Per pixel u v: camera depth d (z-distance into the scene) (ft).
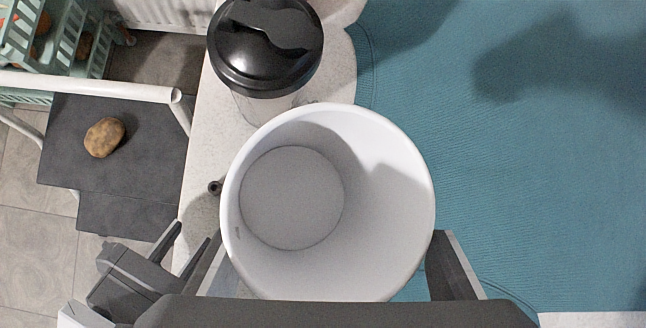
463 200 1.724
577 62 1.896
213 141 1.663
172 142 2.775
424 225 0.540
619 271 1.763
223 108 1.687
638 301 1.752
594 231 1.776
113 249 1.209
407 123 1.744
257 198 0.750
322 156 0.780
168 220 3.420
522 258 1.717
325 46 1.773
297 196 0.769
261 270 0.561
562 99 1.853
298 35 0.996
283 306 0.344
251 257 0.573
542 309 1.699
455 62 1.813
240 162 0.475
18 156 4.072
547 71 1.865
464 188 1.732
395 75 1.771
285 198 0.763
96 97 2.758
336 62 1.767
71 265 3.983
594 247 1.764
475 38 1.844
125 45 4.384
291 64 1.062
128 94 1.691
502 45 1.856
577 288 1.726
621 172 1.838
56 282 3.935
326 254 0.714
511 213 1.740
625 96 1.906
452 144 1.755
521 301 1.689
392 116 1.738
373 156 0.624
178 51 4.439
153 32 4.440
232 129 1.679
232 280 0.523
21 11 2.461
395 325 0.324
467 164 1.749
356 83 1.758
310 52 1.086
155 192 2.714
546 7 1.923
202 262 0.467
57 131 2.692
